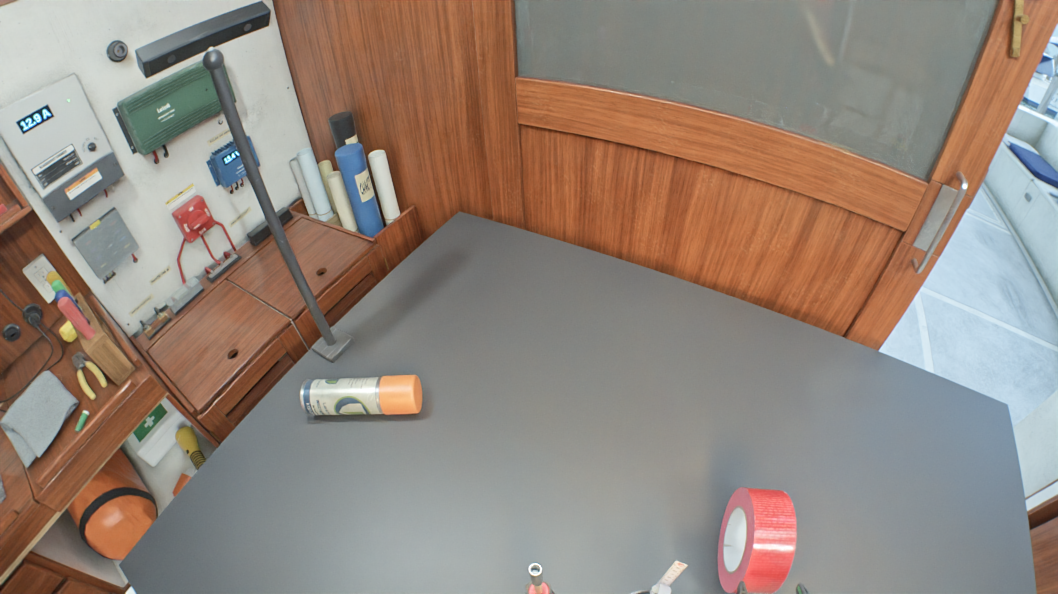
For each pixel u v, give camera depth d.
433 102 1.086
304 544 0.512
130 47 0.748
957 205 0.534
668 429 0.631
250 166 0.491
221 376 0.927
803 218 0.779
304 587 0.470
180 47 0.338
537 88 0.870
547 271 0.883
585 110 0.856
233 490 0.560
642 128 0.823
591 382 0.696
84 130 0.688
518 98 0.908
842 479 0.544
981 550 0.418
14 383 0.672
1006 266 2.080
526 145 0.999
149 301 1.060
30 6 0.497
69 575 0.566
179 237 1.102
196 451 0.992
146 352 0.989
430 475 0.592
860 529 0.486
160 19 0.785
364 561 0.502
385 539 0.525
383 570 0.495
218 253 1.255
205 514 0.527
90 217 0.817
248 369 0.968
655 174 0.891
